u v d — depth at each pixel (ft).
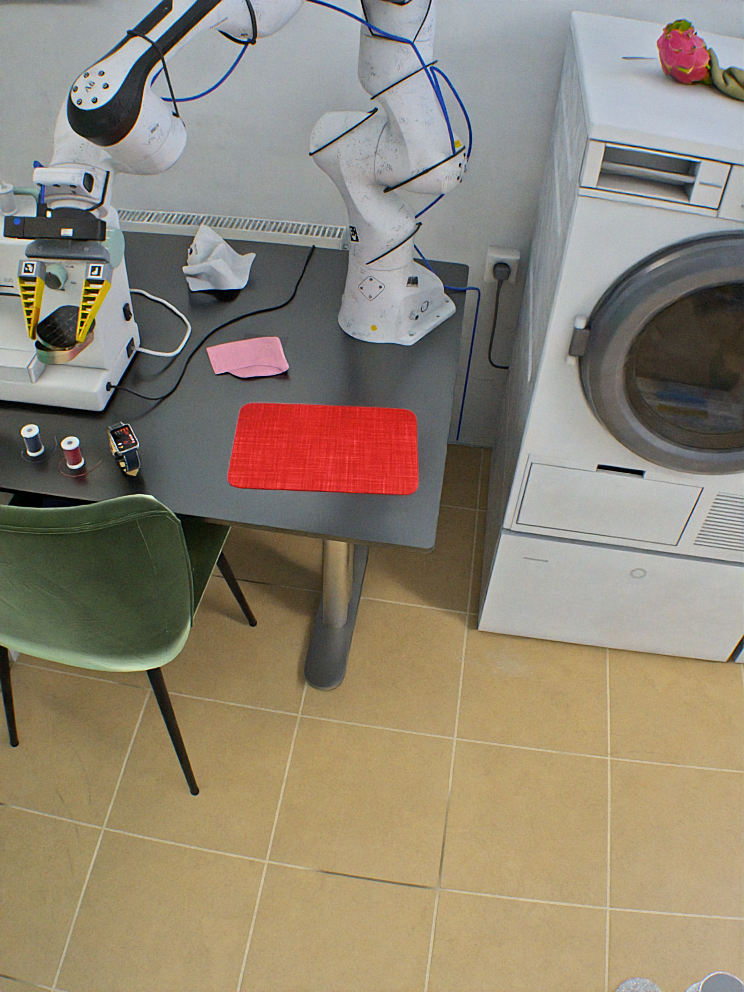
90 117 2.980
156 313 5.076
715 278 3.832
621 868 5.227
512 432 5.726
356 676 6.159
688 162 3.716
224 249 5.275
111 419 4.421
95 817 5.318
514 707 6.032
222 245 5.265
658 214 3.787
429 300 5.011
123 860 5.134
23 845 5.141
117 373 4.536
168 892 5.015
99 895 4.965
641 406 4.567
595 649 6.391
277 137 5.894
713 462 4.672
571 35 4.696
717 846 5.327
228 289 5.271
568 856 5.283
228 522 3.993
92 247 3.368
